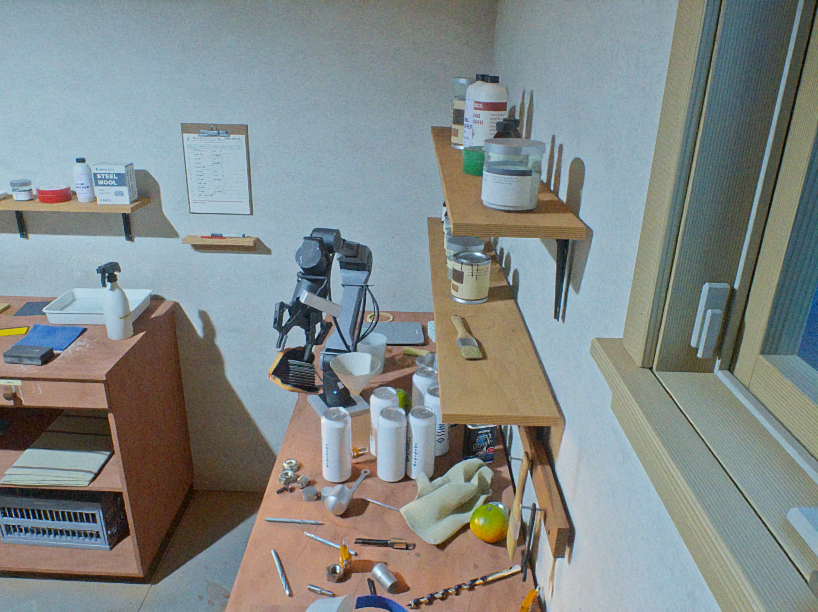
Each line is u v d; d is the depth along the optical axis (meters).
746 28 0.523
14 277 2.369
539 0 1.309
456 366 1.145
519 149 0.899
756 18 0.520
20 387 1.871
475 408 1.010
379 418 1.369
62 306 2.244
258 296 2.390
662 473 0.511
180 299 2.398
